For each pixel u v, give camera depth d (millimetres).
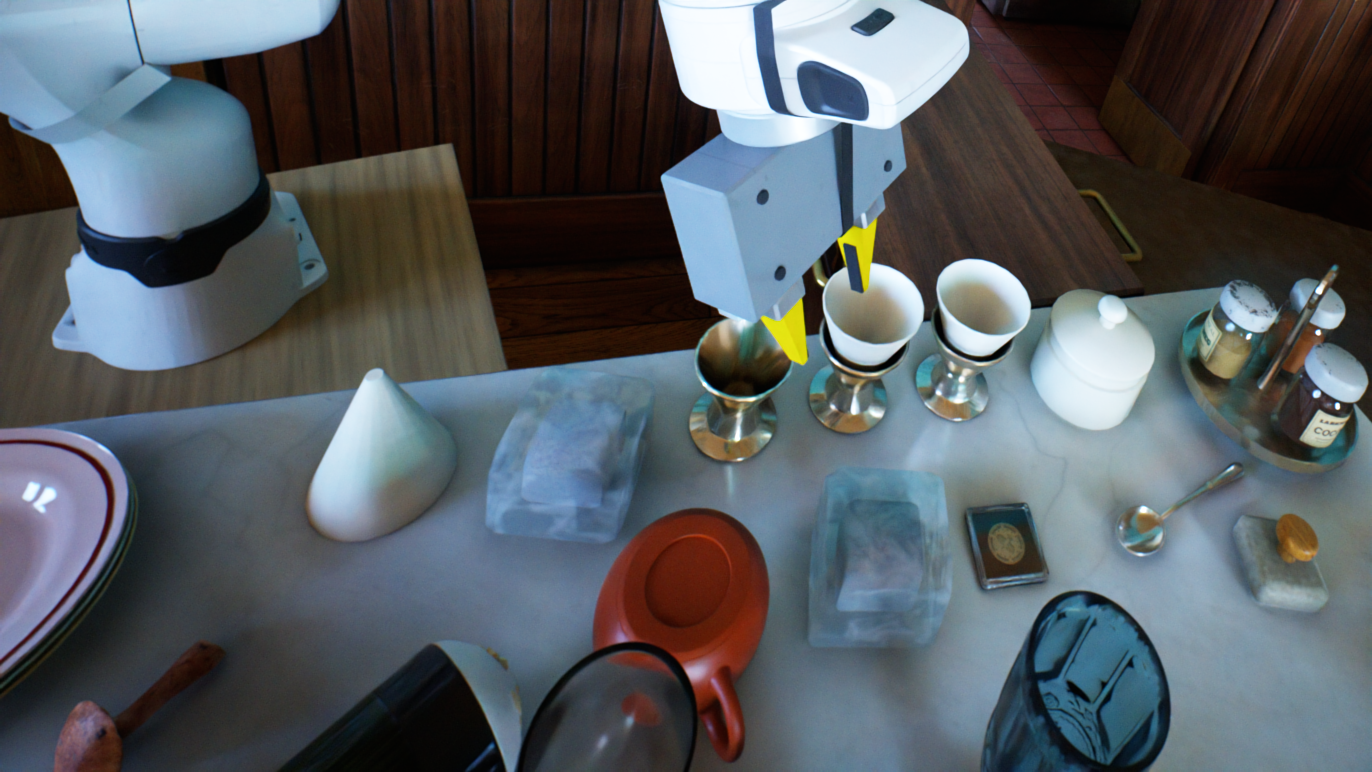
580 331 1598
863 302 587
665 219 1768
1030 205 873
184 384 655
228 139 639
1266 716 471
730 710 356
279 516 439
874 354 531
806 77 287
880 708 428
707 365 531
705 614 381
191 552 415
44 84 531
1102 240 848
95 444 422
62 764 328
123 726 342
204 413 477
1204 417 663
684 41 301
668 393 563
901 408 599
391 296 775
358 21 1353
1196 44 2453
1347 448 647
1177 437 638
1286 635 517
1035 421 618
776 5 281
